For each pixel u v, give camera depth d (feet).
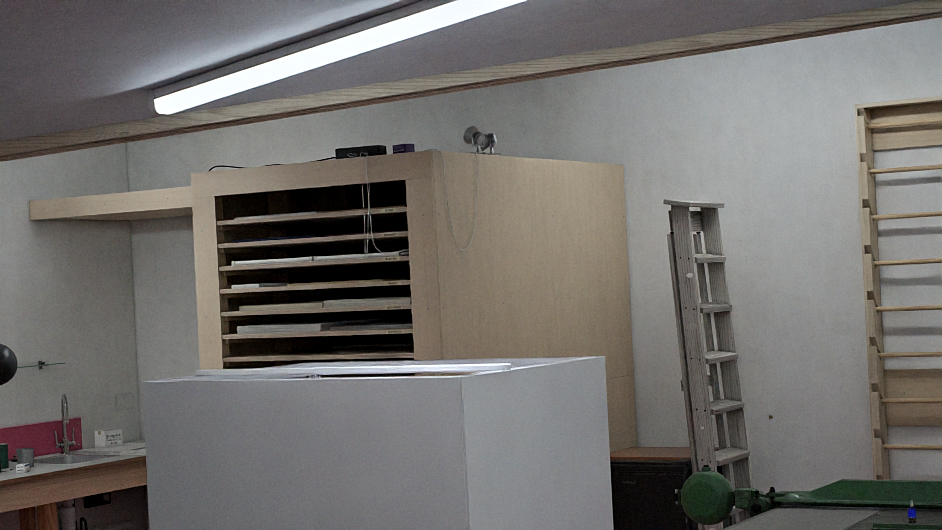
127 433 32.857
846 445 26.016
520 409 15.398
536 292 24.962
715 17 17.006
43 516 27.944
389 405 14.930
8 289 30.348
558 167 25.756
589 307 26.446
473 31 15.646
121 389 32.768
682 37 17.712
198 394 16.047
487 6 13.791
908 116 25.370
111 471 29.161
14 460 29.922
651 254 27.602
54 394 31.213
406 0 14.039
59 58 13.861
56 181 31.510
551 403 15.908
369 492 15.059
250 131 31.681
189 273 32.488
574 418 16.290
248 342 25.548
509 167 24.428
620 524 25.224
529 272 24.804
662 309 27.522
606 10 15.784
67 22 12.823
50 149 16.882
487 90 29.092
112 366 32.580
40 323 30.990
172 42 14.014
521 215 24.673
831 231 26.069
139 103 16.113
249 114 17.027
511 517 15.169
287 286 23.830
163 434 16.281
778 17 17.589
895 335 25.598
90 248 32.208
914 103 25.137
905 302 25.511
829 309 26.109
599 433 16.728
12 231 30.496
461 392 14.571
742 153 26.775
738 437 25.840
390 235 22.941
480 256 23.590
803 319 26.323
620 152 27.846
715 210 25.866
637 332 27.756
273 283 24.459
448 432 14.621
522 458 15.388
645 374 27.698
